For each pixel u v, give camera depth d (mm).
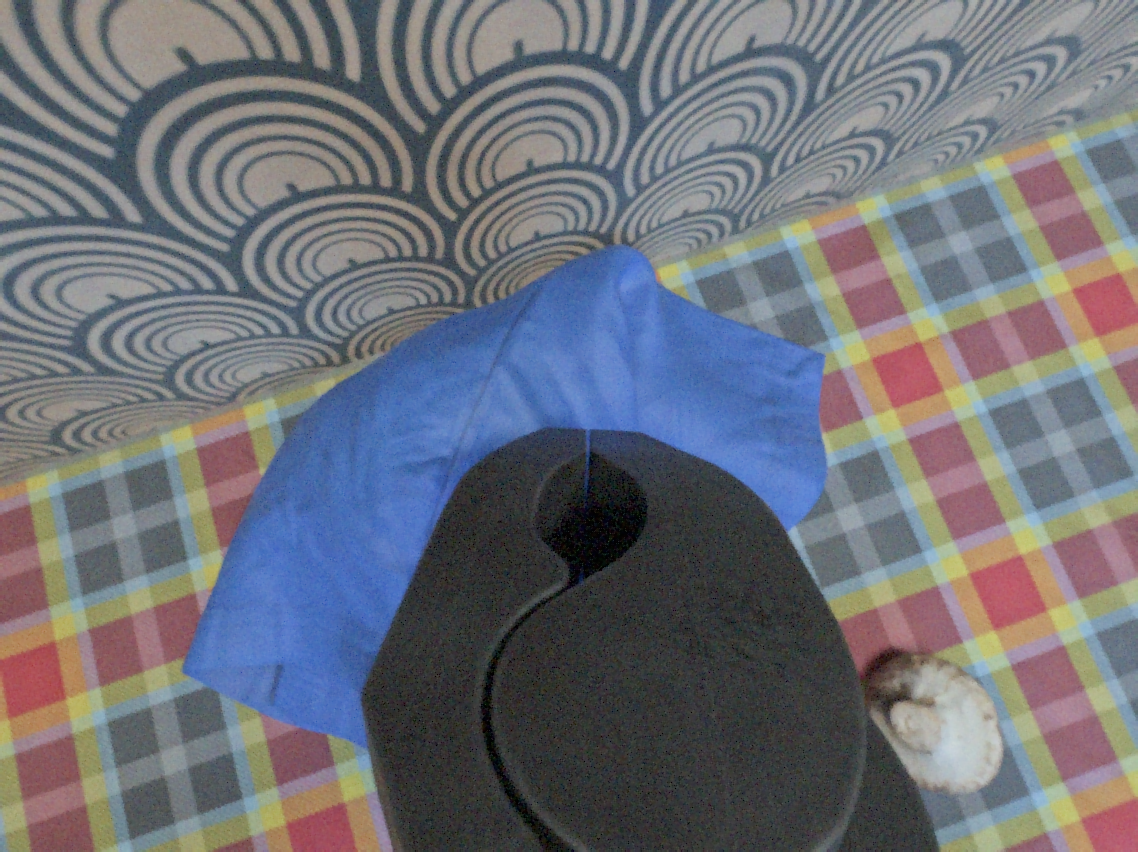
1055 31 206
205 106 122
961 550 261
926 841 67
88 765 250
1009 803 243
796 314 280
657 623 79
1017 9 186
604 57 146
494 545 94
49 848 245
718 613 82
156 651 258
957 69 208
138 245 154
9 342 176
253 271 183
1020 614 256
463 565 90
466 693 68
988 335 277
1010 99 246
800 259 285
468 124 153
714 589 86
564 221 218
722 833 55
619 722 65
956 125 253
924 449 268
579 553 150
